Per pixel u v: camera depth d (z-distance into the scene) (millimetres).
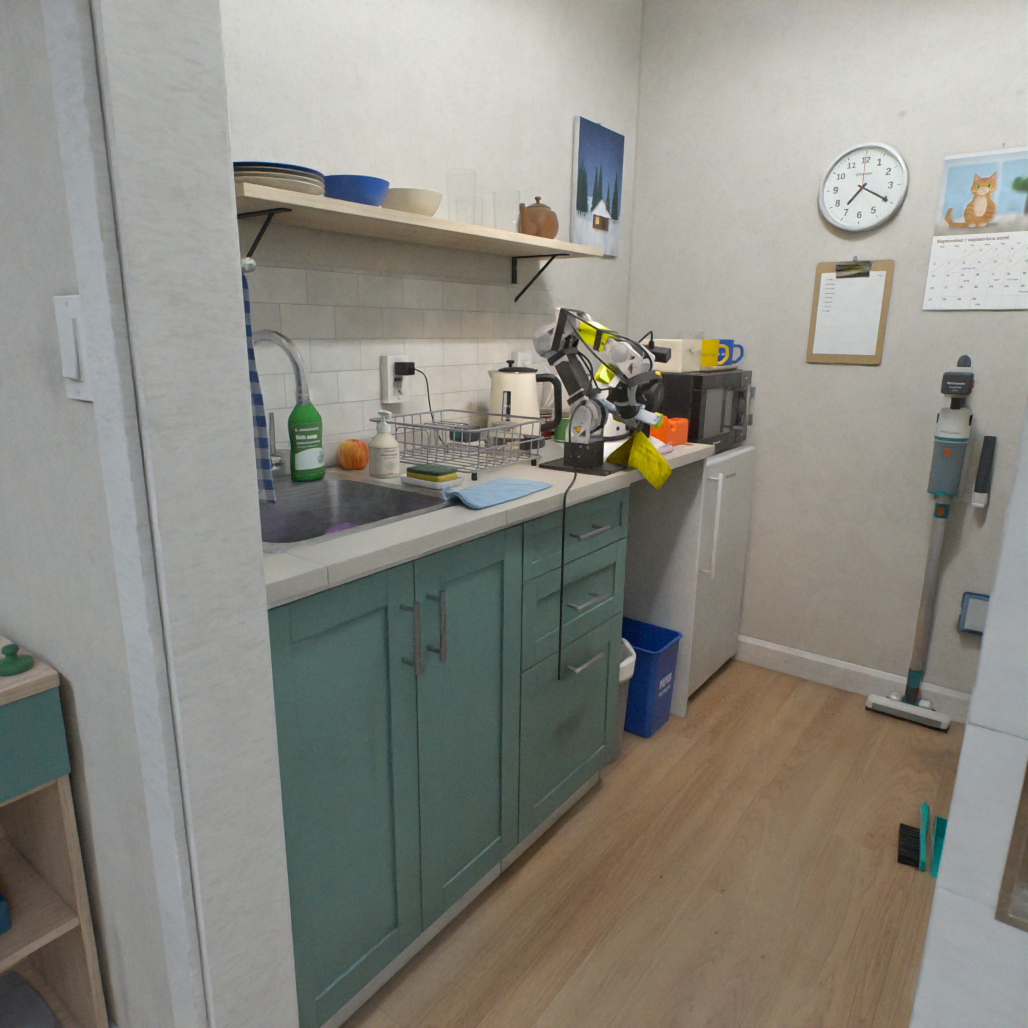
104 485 799
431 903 1390
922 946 1488
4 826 1262
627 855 1737
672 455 1949
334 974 1209
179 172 733
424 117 1812
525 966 1431
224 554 843
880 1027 1314
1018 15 1941
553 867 1696
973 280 2105
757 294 2487
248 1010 984
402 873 1303
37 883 1165
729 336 2572
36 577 1023
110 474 785
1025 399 2092
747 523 2602
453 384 2048
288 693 1029
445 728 1347
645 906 1584
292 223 1523
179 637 814
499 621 1433
